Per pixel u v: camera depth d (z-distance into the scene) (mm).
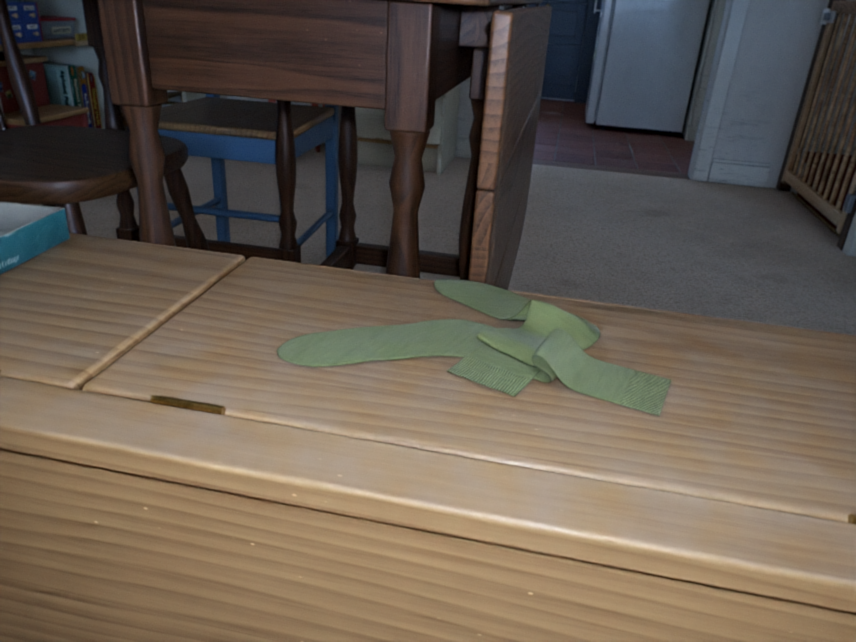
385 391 521
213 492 456
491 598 444
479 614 452
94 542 503
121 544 498
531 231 2369
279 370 540
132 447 442
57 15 2986
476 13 902
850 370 593
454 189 2823
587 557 398
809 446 485
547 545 401
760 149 3102
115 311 619
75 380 513
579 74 5377
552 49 5342
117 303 634
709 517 411
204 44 755
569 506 413
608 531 395
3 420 460
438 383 536
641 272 2064
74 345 559
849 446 488
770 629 407
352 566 458
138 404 486
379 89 736
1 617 568
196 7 740
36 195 999
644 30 4034
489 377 543
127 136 1299
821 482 448
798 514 424
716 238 2412
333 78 741
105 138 1273
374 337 593
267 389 514
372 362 560
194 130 1456
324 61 735
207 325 604
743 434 494
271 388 516
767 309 1858
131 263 724
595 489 429
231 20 738
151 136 819
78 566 519
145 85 779
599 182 3072
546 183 3001
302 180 2821
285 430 467
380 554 448
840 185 2498
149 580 508
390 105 728
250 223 2281
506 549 424
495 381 538
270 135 1428
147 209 852
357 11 707
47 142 1218
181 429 462
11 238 688
